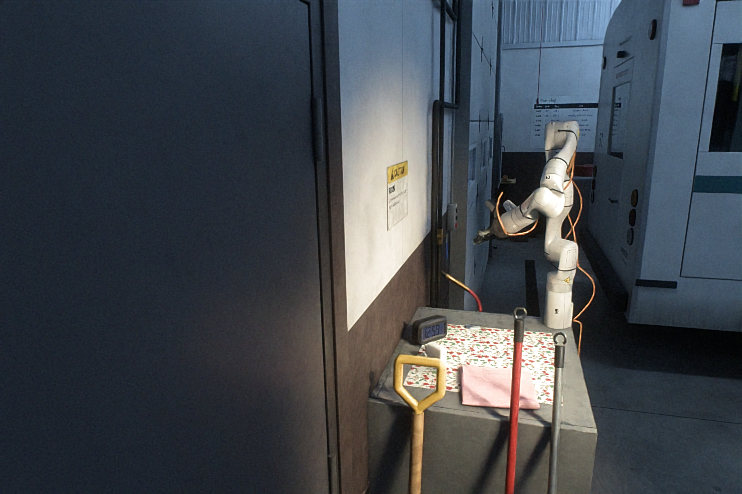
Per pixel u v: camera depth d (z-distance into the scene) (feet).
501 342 5.648
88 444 1.490
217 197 2.084
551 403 4.401
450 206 9.018
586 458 4.045
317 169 3.089
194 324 1.977
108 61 1.486
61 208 1.360
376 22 4.151
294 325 2.907
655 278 11.036
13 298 1.237
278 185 2.615
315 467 3.358
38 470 1.327
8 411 1.237
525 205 5.059
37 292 1.302
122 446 1.627
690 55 9.819
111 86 1.504
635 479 8.341
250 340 2.417
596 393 11.046
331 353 3.518
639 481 8.290
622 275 12.379
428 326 5.582
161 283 1.776
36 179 1.281
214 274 2.093
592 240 16.583
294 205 2.819
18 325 1.254
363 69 3.881
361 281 4.140
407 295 6.025
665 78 10.043
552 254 5.843
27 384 1.286
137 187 1.636
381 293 4.804
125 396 1.631
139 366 1.688
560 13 23.961
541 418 4.188
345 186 3.623
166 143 1.760
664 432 9.585
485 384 4.683
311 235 3.080
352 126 3.701
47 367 1.342
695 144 10.176
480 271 17.039
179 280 1.872
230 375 2.257
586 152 25.161
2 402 1.221
